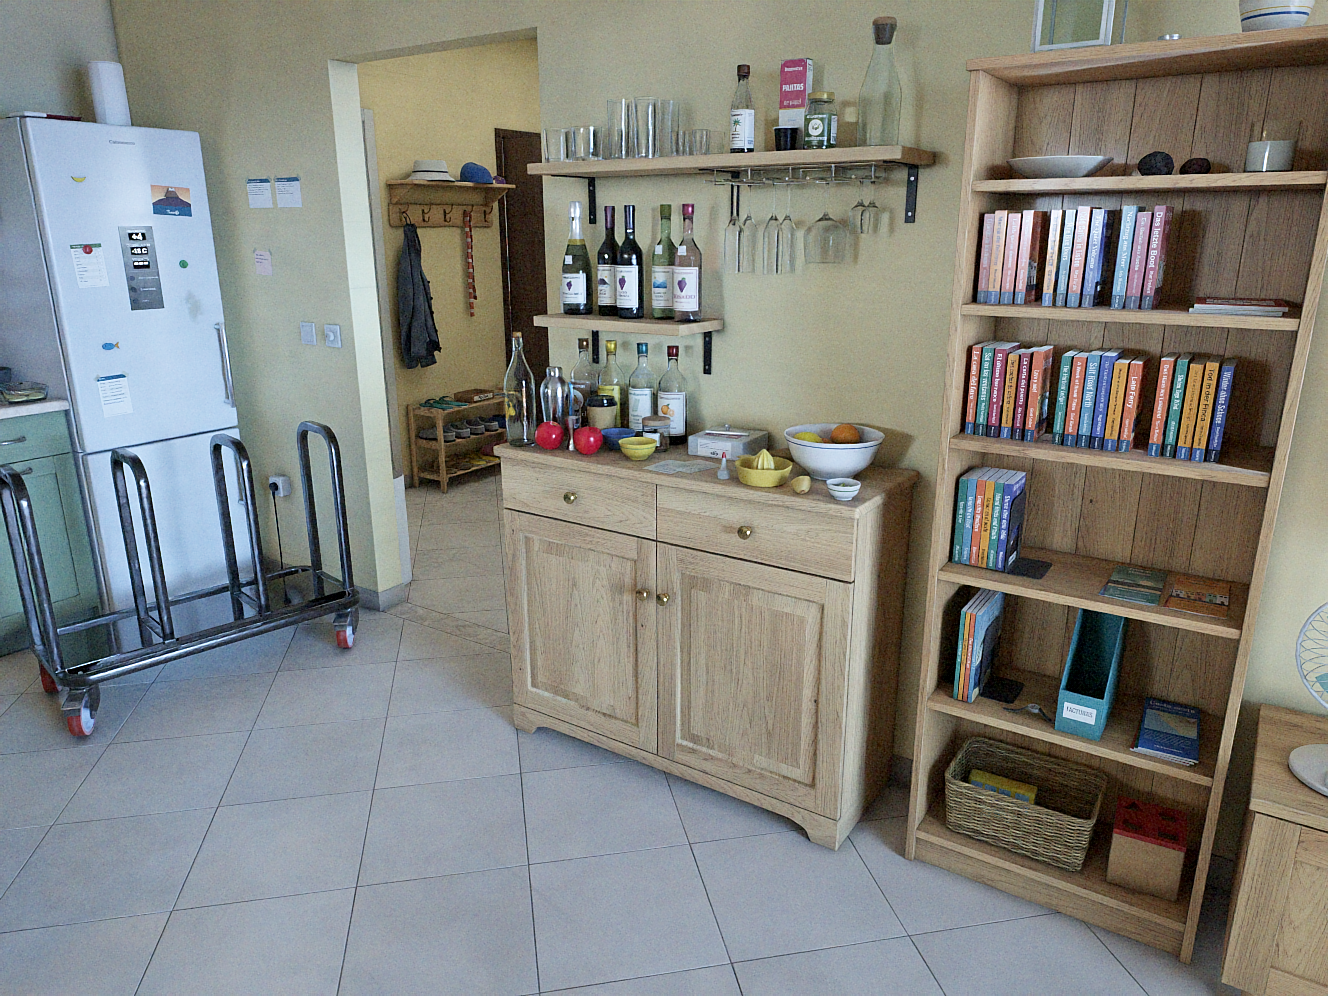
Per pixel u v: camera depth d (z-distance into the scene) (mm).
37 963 1960
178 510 3691
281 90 3350
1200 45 1562
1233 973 1771
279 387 3783
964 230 1852
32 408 3246
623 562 2480
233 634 3104
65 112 3734
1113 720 2057
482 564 4277
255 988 1895
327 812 2465
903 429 2348
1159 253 1733
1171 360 1756
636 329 2460
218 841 2349
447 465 5443
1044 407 1973
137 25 3739
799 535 2152
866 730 2360
